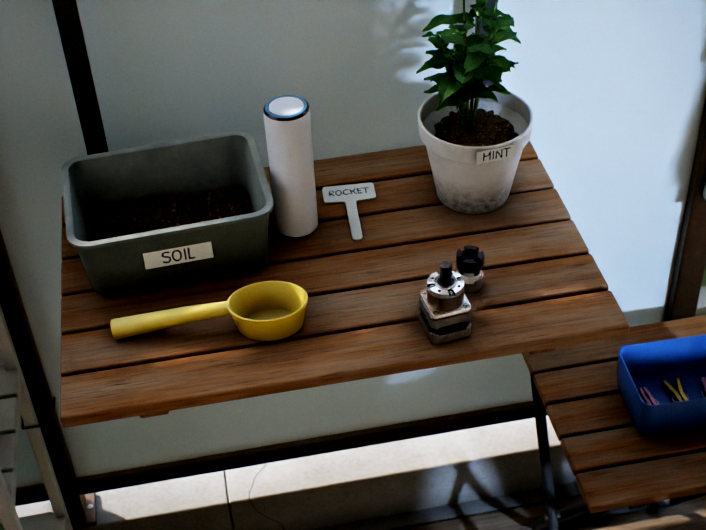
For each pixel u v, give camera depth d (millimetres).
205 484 1831
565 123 1491
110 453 1722
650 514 1876
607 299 1181
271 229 1295
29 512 1802
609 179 1565
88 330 1181
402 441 1883
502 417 1823
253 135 1413
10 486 1369
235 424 1733
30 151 1369
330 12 1327
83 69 1269
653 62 1456
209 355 1141
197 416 1707
